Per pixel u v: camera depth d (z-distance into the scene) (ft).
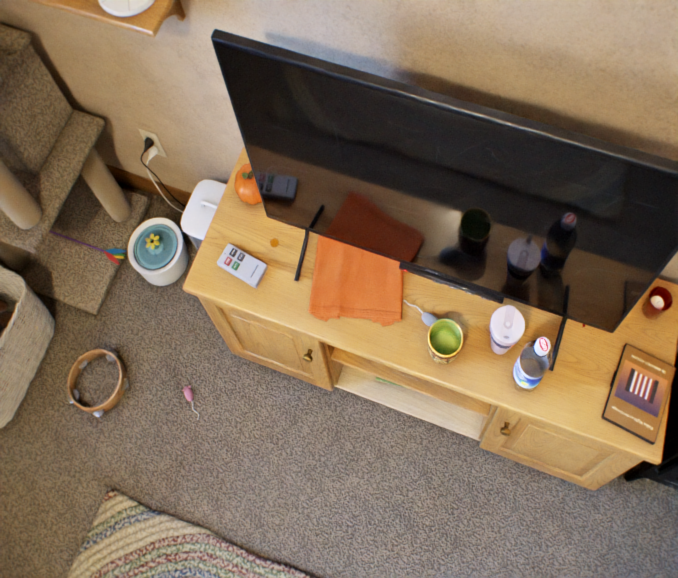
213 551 6.468
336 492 6.678
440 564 6.387
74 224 7.826
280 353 6.311
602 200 3.722
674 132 4.269
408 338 5.283
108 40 5.738
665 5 3.548
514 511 6.538
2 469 6.906
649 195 3.544
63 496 6.777
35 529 6.668
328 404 7.016
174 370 7.228
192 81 5.793
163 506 6.699
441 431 6.860
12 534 6.659
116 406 7.105
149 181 7.839
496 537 6.456
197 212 6.686
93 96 6.661
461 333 4.974
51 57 6.326
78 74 6.407
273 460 6.823
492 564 6.367
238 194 5.662
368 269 5.486
